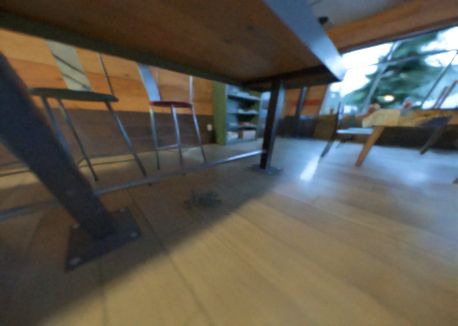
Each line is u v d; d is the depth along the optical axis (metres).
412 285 0.419
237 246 0.538
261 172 1.309
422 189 1.030
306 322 0.338
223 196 0.887
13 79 0.306
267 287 0.408
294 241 0.565
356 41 2.960
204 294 0.389
